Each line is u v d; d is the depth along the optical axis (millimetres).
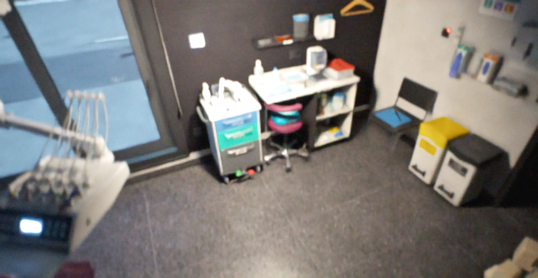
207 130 3222
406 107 3646
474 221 2814
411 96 3373
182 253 2585
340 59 3630
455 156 2767
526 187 3158
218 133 2821
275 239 2686
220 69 3028
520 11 2316
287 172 3380
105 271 2461
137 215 2929
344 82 3213
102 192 1509
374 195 3097
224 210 2964
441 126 2978
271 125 3211
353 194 3113
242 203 3034
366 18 3475
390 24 3519
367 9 3415
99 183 1549
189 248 2624
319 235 2713
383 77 3863
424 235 2697
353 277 2390
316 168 3447
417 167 3253
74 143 1804
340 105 3480
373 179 3288
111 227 2817
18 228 1410
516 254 2427
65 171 1629
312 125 3424
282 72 3354
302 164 3507
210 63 2950
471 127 2947
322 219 2858
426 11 3047
